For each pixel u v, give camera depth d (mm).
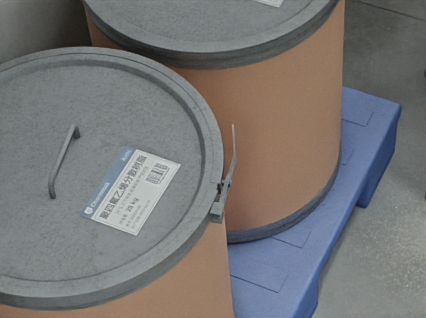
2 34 1852
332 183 2092
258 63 1708
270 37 1679
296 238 2041
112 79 1659
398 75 2451
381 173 2278
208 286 1627
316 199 2054
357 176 2116
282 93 1781
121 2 1750
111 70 1670
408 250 2192
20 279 1459
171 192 1535
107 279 1449
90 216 1518
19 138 1604
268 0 1734
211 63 1691
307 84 1807
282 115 1820
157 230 1500
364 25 2542
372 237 2214
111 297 1468
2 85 1664
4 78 1665
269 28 1701
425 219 2231
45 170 1569
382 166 2255
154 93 1639
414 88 2427
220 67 1697
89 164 1570
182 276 1537
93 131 1604
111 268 1469
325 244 2033
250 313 1959
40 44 1972
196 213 1501
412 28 2529
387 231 2220
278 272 2002
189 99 1618
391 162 2316
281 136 1856
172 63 1700
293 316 1955
